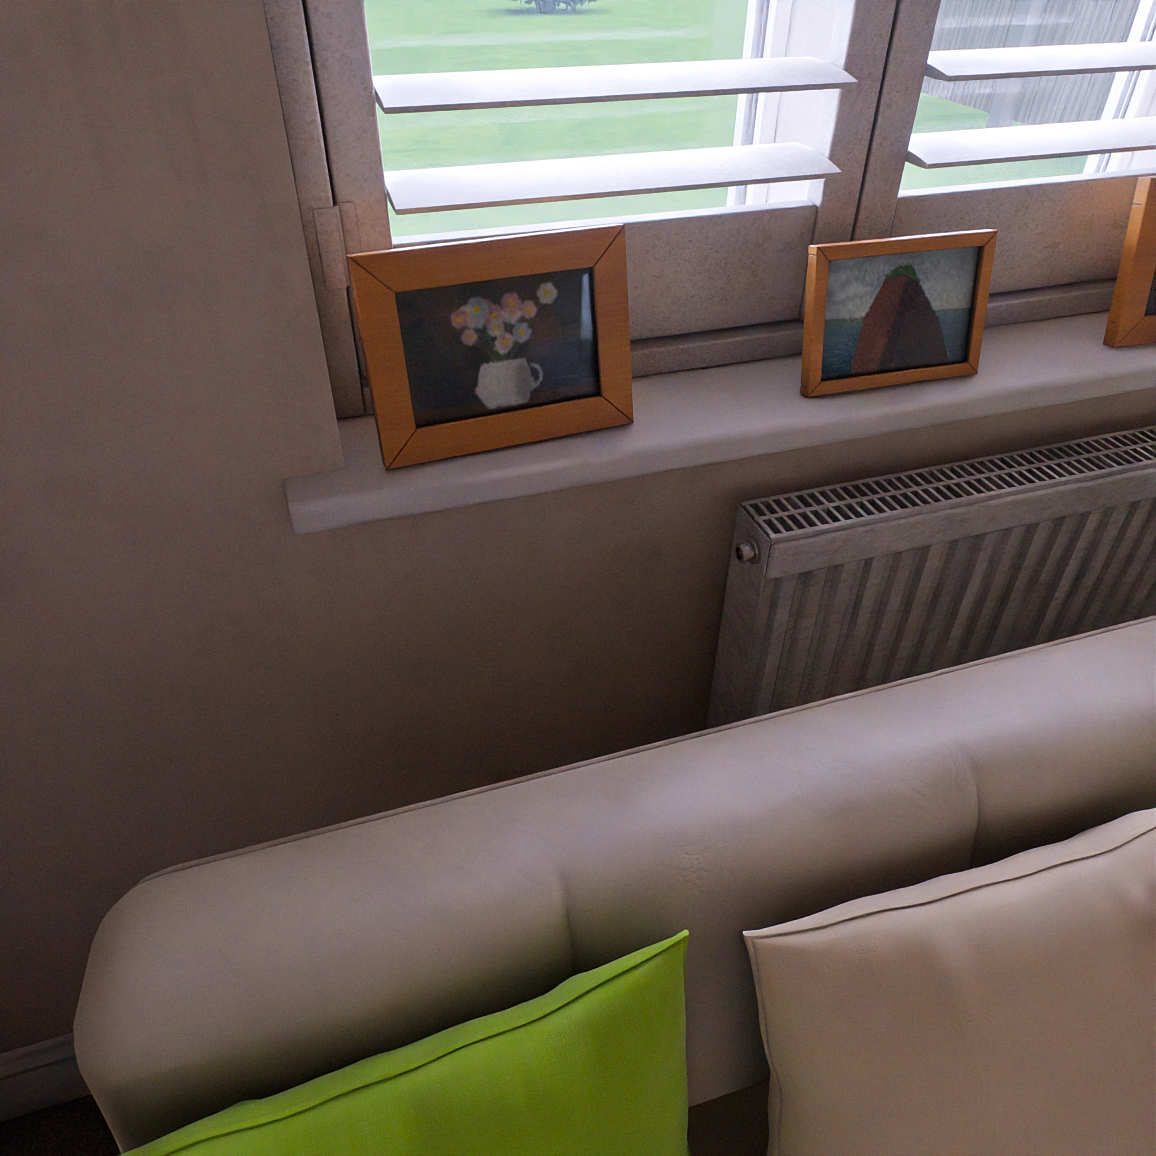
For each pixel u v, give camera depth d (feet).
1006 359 3.031
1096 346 3.123
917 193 2.889
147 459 2.242
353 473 2.416
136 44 1.743
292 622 2.682
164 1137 1.503
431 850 1.855
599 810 1.937
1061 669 2.311
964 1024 1.735
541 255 2.331
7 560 2.282
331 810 3.231
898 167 2.781
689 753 2.095
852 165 2.727
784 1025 1.756
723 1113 2.543
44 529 2.265
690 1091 2.094
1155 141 2.946
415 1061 1.580
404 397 2.345
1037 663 2.344
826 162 2.663
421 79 2.304
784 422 2.667
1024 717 2.141
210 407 2.215
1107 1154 1.869
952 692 2.245
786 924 1.772
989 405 2.869
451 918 1.733
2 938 3.083
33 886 2.984
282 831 3.214
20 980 3.239
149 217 1.927
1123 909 1.859
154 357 2.102
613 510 2.821
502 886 1.777
